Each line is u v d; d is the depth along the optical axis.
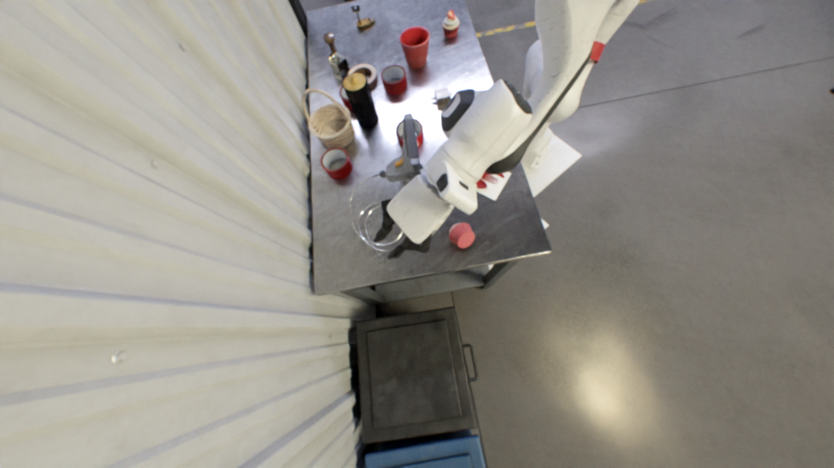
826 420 1.256
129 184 0.349
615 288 1.533
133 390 0.312
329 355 0.843
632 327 1.459
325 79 1.045
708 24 2.120
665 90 1.955
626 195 1.712
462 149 0.405
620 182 1.745
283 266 0.685
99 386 0.284
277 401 0.557
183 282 0.405
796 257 1.500
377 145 0.916
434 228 0.484
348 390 0.954
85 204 0.304
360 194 0.858
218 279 0.470
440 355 0.923
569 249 1.631
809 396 1.291
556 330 1.488
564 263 1.606
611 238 1.630
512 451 1.326
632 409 1.338
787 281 1.465
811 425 1.255
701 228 1.601
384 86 0.971
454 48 1.037
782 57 1.953
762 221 1.582
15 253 0.246
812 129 1.746
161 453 0.328
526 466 1.301
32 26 0.287
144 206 0.369
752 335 1.396
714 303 1.461
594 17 0.380
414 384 0.901
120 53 0.368
